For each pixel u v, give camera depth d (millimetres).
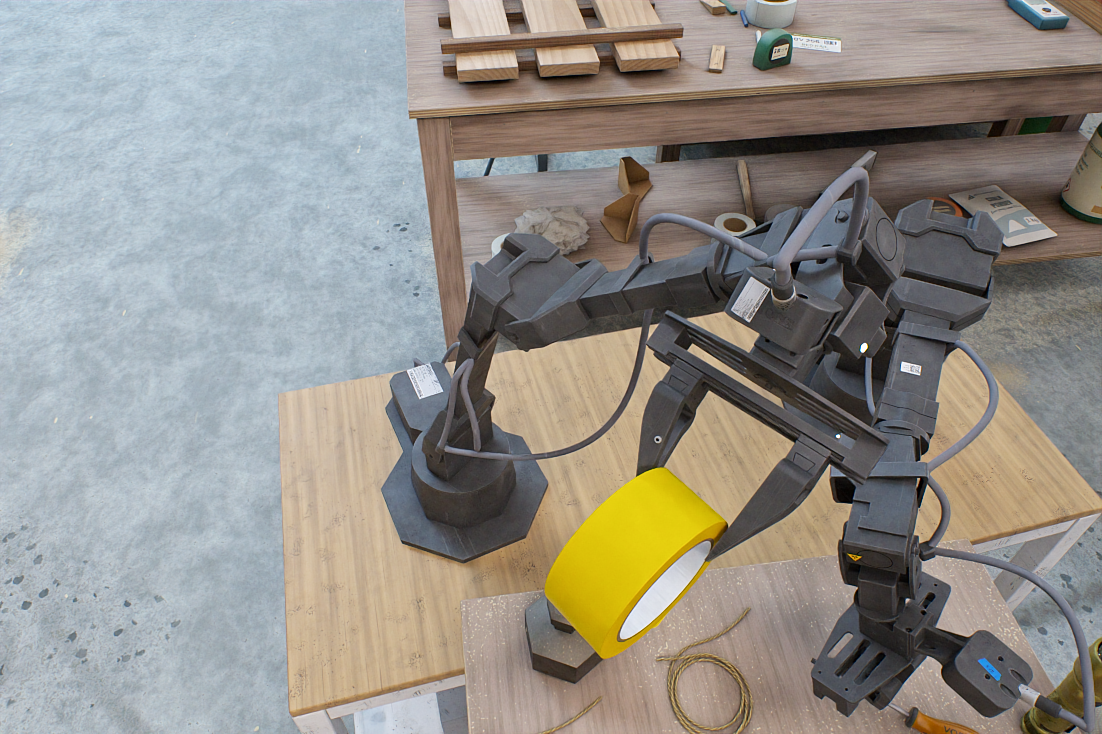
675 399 477
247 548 1696
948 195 2215
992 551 1695
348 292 2260
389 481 1061
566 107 1466
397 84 3098
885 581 636
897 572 621
